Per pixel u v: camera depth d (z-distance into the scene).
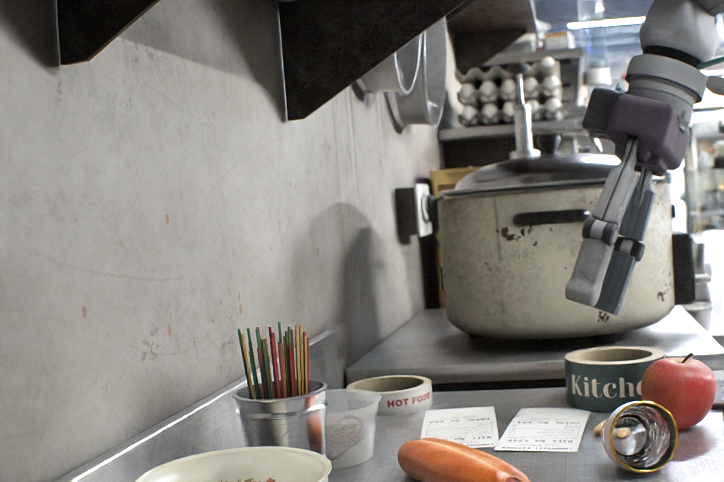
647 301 1.074
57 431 0.471
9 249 0.438
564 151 2.201
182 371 0.634
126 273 0.561
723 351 0.974
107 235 0.539
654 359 0.825
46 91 0.477
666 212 1.107
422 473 0.638
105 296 0.533
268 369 0.637
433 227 1.832
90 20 0.481
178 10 0.655
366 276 1.219
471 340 1.214
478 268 1.101
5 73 0.439
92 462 0.493
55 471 0.466
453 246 1.142
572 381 0.853
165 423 0.583
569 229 1.040
